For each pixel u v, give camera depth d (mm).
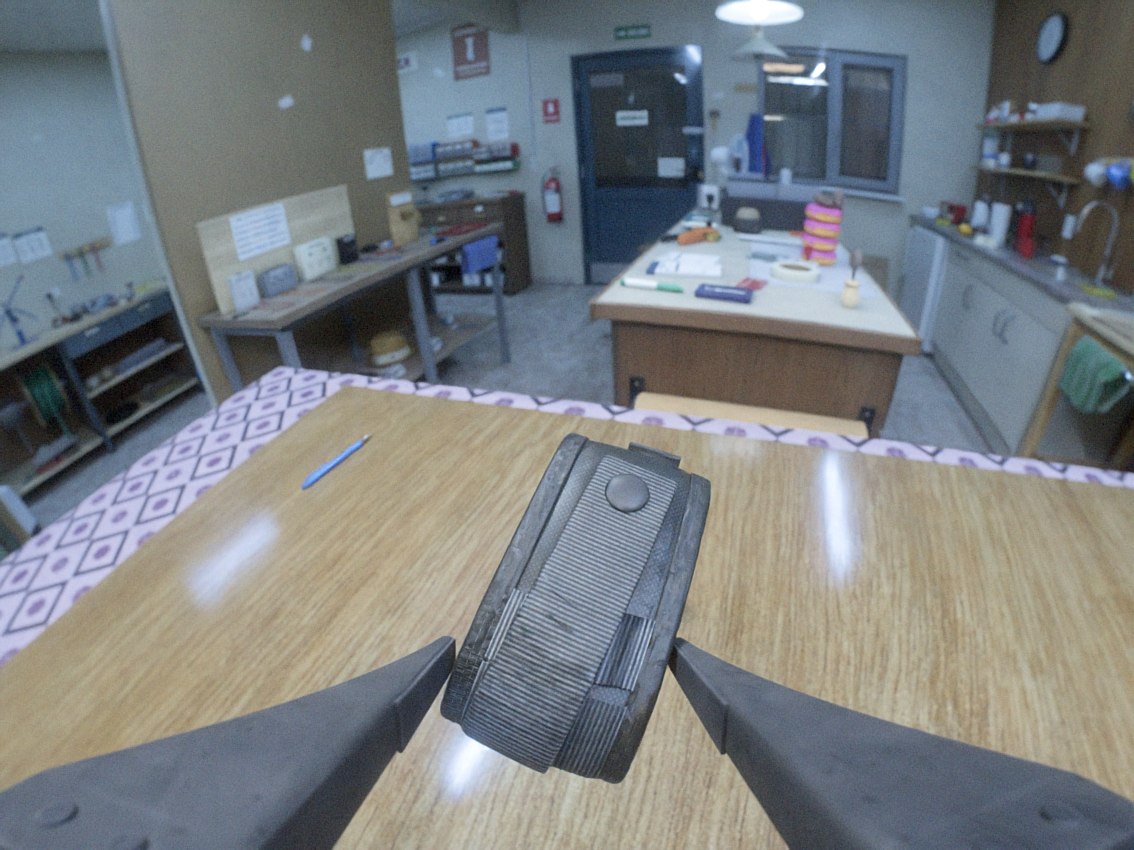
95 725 261
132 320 2297
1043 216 1766
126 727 267
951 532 422
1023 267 1439
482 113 3727
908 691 286
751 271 1037
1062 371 1070
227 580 435
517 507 536
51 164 1845
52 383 1850
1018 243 1691
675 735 295
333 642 376
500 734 111
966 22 1996
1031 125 1612
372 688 89
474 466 609
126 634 353
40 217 1871
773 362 828
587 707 117
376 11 1901
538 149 3754
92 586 407
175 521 520
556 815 249
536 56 3300
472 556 472
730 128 3124
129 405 2498
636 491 152
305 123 1756
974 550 393
